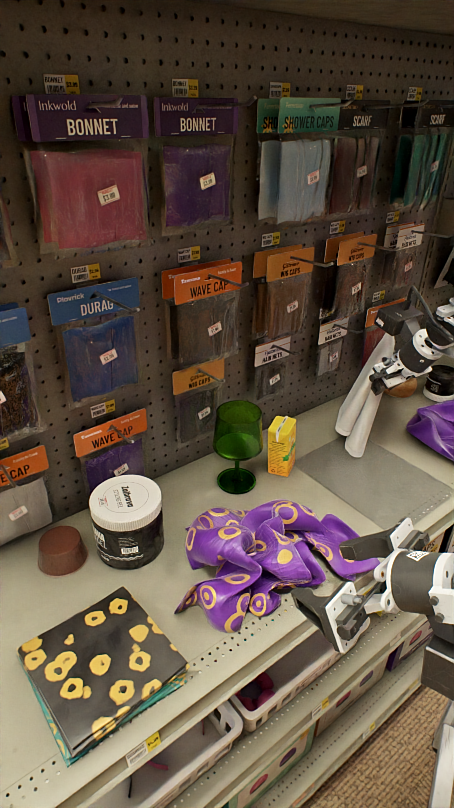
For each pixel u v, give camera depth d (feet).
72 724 1.909
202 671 2.189
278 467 3.281
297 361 3.687
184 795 2.670
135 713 2.011
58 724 1.926
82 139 1.923
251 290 3.117
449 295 4.644
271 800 3.561
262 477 3.296
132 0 2.050
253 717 2.758
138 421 2.893
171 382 3.034
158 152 2.385
